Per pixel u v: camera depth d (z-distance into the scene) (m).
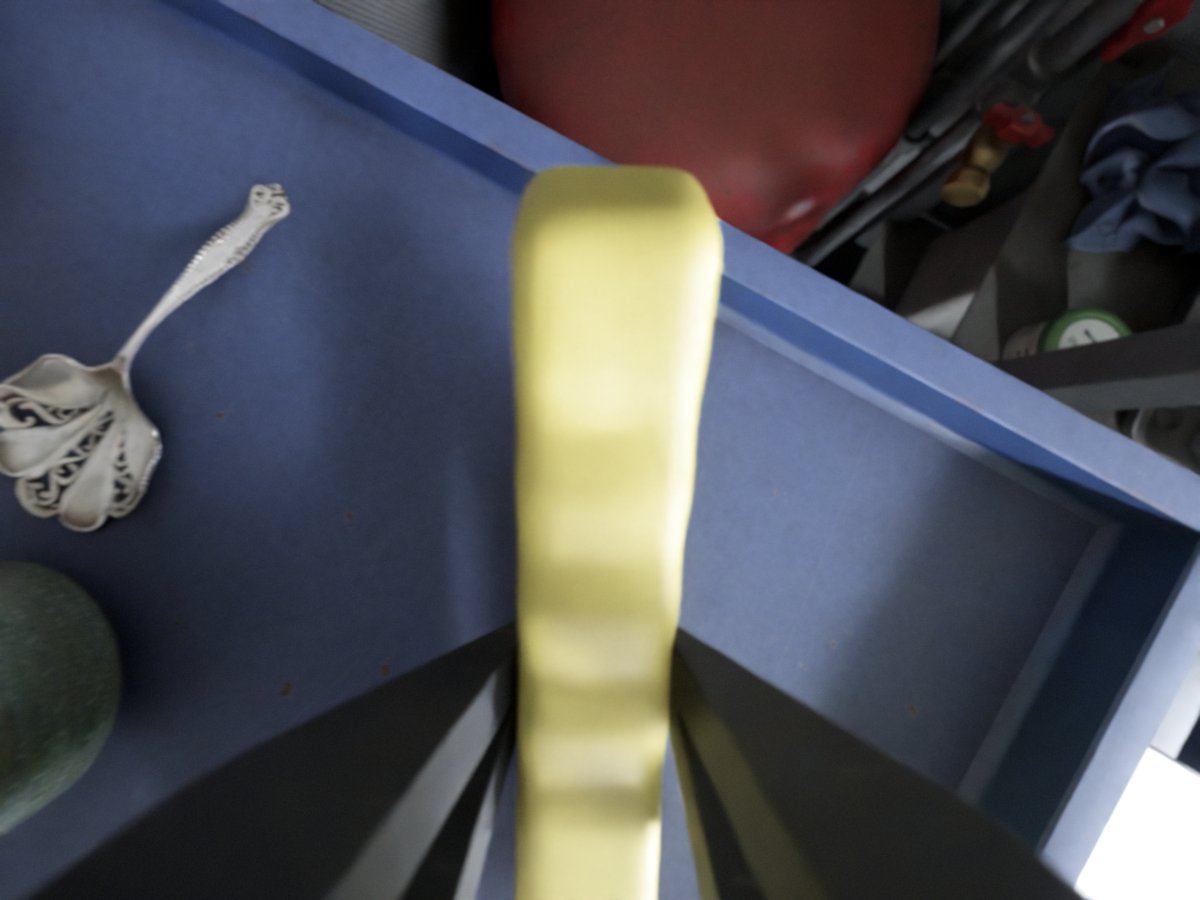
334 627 0.158
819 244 0.857
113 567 0.160
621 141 0.444
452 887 0.066
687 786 0.080
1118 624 0.139
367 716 0.062
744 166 0.440
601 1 0.426
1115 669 0.134
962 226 0.912
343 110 0.163
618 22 0.424
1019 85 0.462
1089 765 0.130
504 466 0.158
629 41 0.424
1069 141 0.535
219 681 0.158
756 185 0.448
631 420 0.060
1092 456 0.132
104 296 0.163
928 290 0.830
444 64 0.557
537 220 0.052
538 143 0.139
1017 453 0.145
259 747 0.054
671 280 0.052
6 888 0.158
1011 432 0.135
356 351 0.160
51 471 0.160
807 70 0.421
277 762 0.052
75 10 0.167
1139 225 0.515
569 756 0.074
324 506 0.159
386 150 0.162
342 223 0.162
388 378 0.160
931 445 0.155
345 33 0.141
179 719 0.158
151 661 0.159
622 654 0.070
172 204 0.164
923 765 0.152
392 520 0.158
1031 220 0.533
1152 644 0.130
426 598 0.157
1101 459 0.132
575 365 0.056
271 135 0.164
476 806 0.074
